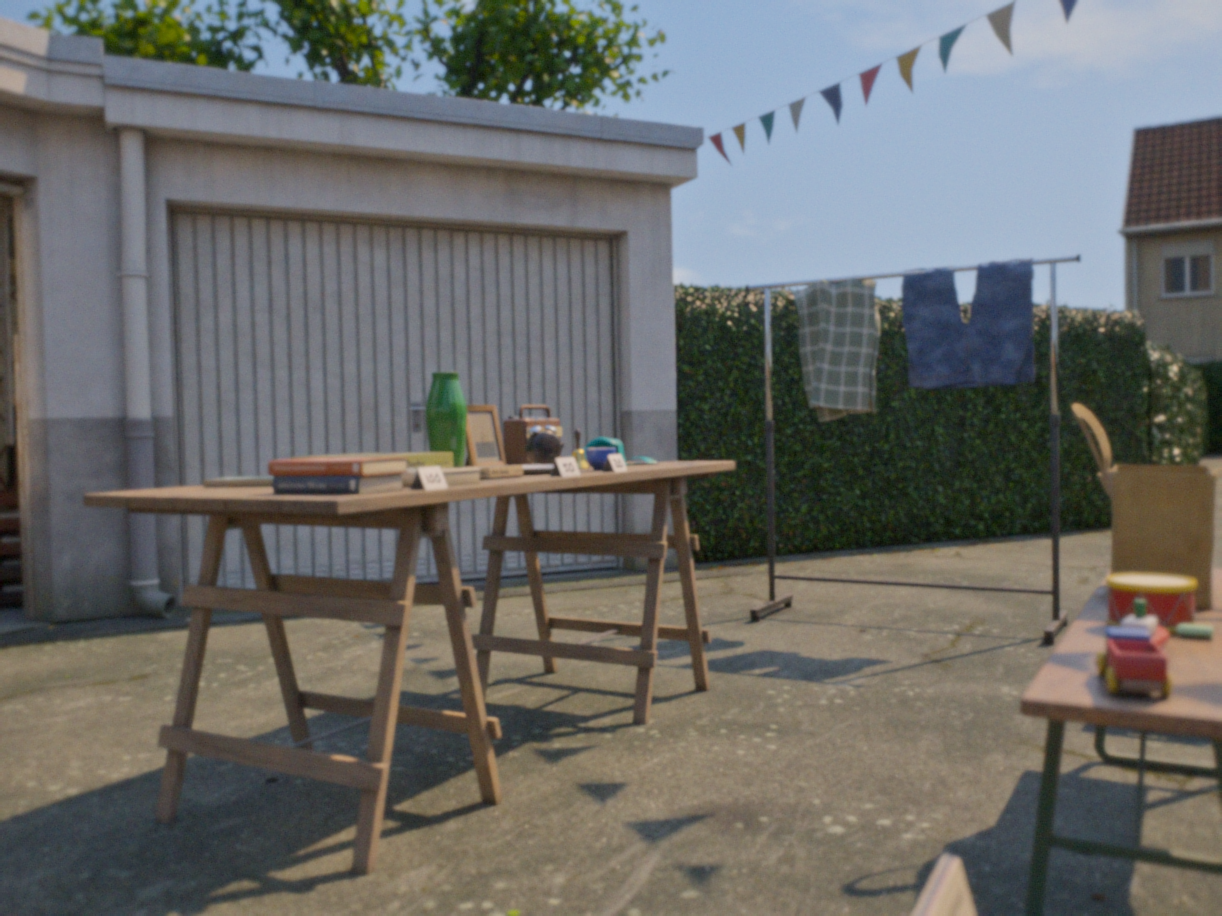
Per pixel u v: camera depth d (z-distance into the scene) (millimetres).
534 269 6098
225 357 5380
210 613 2427
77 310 4943
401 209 5595
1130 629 1558
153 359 5087
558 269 6163
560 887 1968
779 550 6793
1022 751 2715
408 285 5781
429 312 5835
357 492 2027
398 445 5772
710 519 6522
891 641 4108
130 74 4808
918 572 5966
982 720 3003
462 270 5912
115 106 4810
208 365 5345
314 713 3227
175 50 12705
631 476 2845
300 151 5367
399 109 5343
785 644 4094
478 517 5976
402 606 2111
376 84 14608
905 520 7213
